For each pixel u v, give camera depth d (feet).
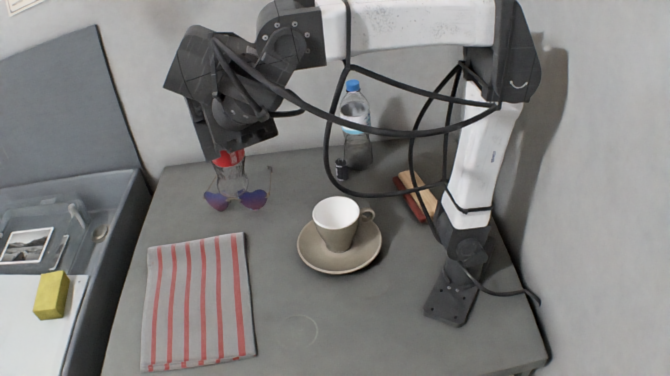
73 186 3.402
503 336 1.958
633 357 1.160
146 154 3.360
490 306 2.115
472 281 2.048
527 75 1.419
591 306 1.524
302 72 3.029
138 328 2.193
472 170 1.744
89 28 2.615
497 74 1.403
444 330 2.045
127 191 3.110
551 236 1.926
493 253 2.395
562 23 1.536
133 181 3.220
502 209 2.609
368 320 2.152
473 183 1.787
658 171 1.052
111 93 2.959
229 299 2.310
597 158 1.446
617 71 1.214
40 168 3.315
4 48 2.596
